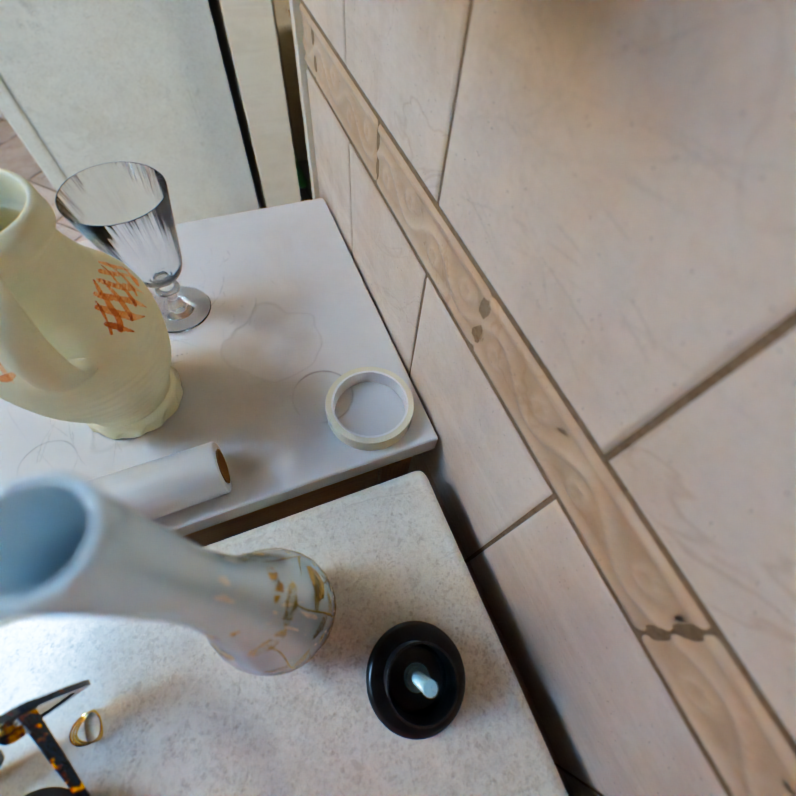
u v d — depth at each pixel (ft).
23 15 3.320
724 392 0.458
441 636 1.103
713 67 0.378
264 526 1.256
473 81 0.705
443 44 0.755
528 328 0.769
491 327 0.893
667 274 0.480
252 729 1.013
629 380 0.580
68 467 1.291
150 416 1.328
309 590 0.801
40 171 6.307
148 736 0.993
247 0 3.475
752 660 0.527
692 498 0.539
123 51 3.707
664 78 0.420
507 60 0.617
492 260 0.814
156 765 0.969
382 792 0.974
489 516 1.241
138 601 0.323
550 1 0.518
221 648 0.657
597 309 0.596
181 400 1.430
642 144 0.462
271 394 1.465
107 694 1.027
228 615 0.518
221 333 1.577
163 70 3.916
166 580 0.347
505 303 0.816
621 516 0.691
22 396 0.961
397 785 0.981
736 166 0.384
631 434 0.616
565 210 0.597
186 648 1.084
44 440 1.328
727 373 0.456
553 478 0.845
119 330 0.997
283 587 0.690
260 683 1.059
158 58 3.832
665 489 0.577
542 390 0.797
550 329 0.709
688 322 0.473
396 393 1.502
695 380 0.488
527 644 1.258
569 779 1.264
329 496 1.648
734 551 0.505
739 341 0.428
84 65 3.689
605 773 1.020
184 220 5.176
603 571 0.775
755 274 0.396
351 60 1.191
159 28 3.670
